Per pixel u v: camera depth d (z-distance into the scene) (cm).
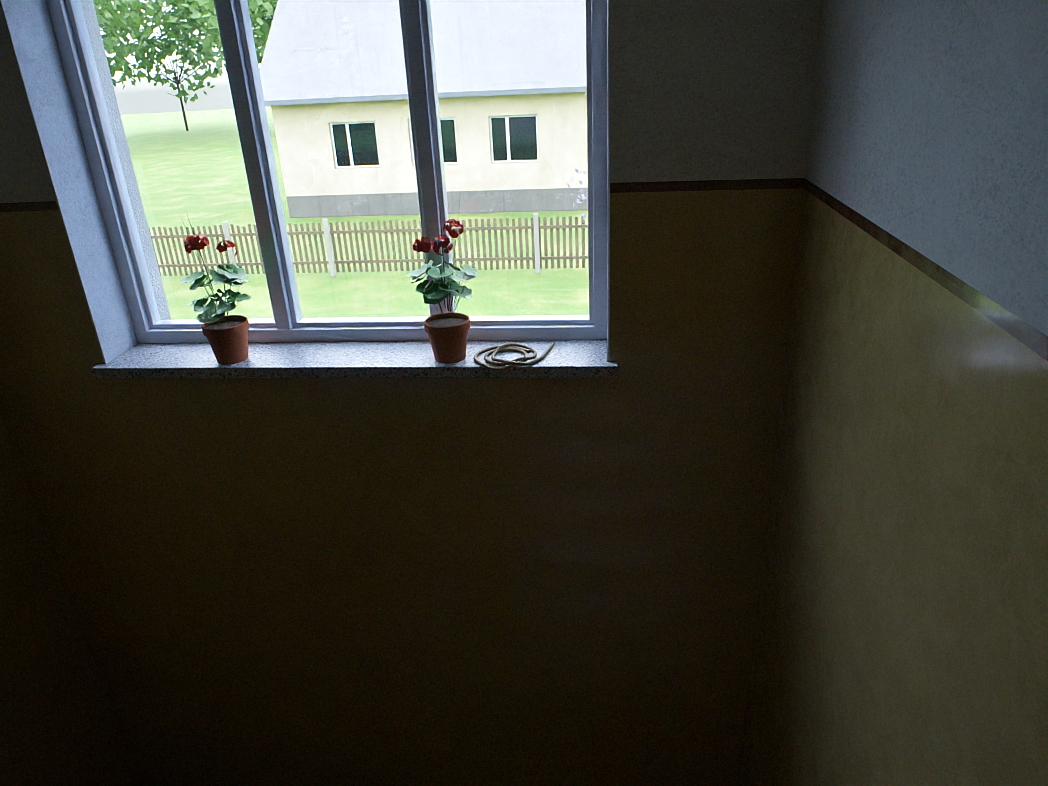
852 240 144.8
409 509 231.5
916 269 114.9
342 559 242.4
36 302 213.2
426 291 196.5
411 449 222.2
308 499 233.5
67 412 228.4
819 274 167.3
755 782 236.0
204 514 240.0
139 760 296.5
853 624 144.0
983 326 94.4
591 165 201.4
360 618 252.5
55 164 198.6
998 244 90.6
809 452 175.7
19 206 201.3
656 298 195.6
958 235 101.0
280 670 266.8
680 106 175.3
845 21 147.7
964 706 98.8
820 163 166.0
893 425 124.3
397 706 268.9
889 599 125.7
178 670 272.0
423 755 278.7
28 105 189.4
